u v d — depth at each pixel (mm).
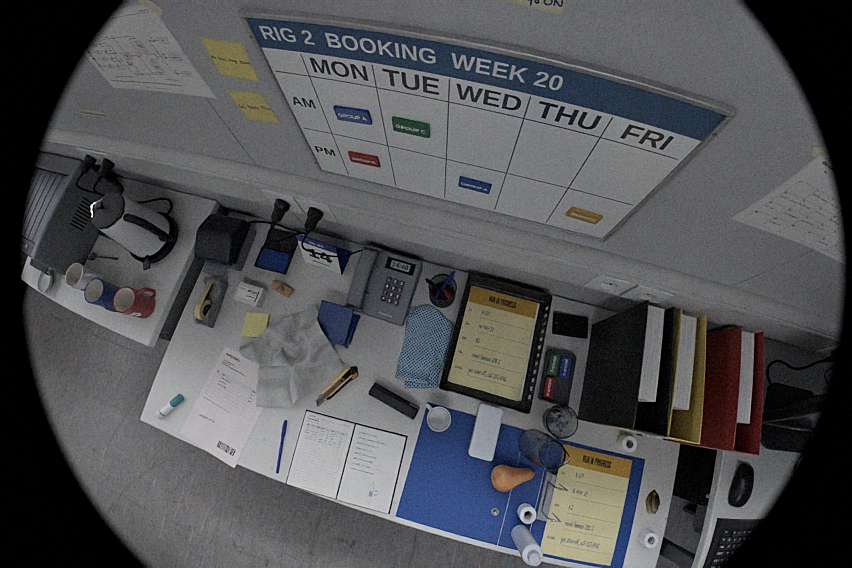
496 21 360
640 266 752
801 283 626
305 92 537
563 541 885
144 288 981
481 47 383
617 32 330
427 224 788
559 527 897
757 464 792
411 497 934
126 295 999
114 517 1504
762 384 712
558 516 906
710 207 527
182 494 1567
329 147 669
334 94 526
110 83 637
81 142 891
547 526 898
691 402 740
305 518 1546
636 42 333
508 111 467
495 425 957
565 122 456
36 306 1870
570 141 485
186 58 528
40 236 899
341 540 1516
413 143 589
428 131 540
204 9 426
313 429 987
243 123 680
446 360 988
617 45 344
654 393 725
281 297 1116
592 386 952
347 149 659
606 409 833
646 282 740
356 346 1066
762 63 294
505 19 355
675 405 715
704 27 291
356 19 396
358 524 1539
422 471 955
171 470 1602
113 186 1135
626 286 770
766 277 654
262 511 1553
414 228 807
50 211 925
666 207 565
